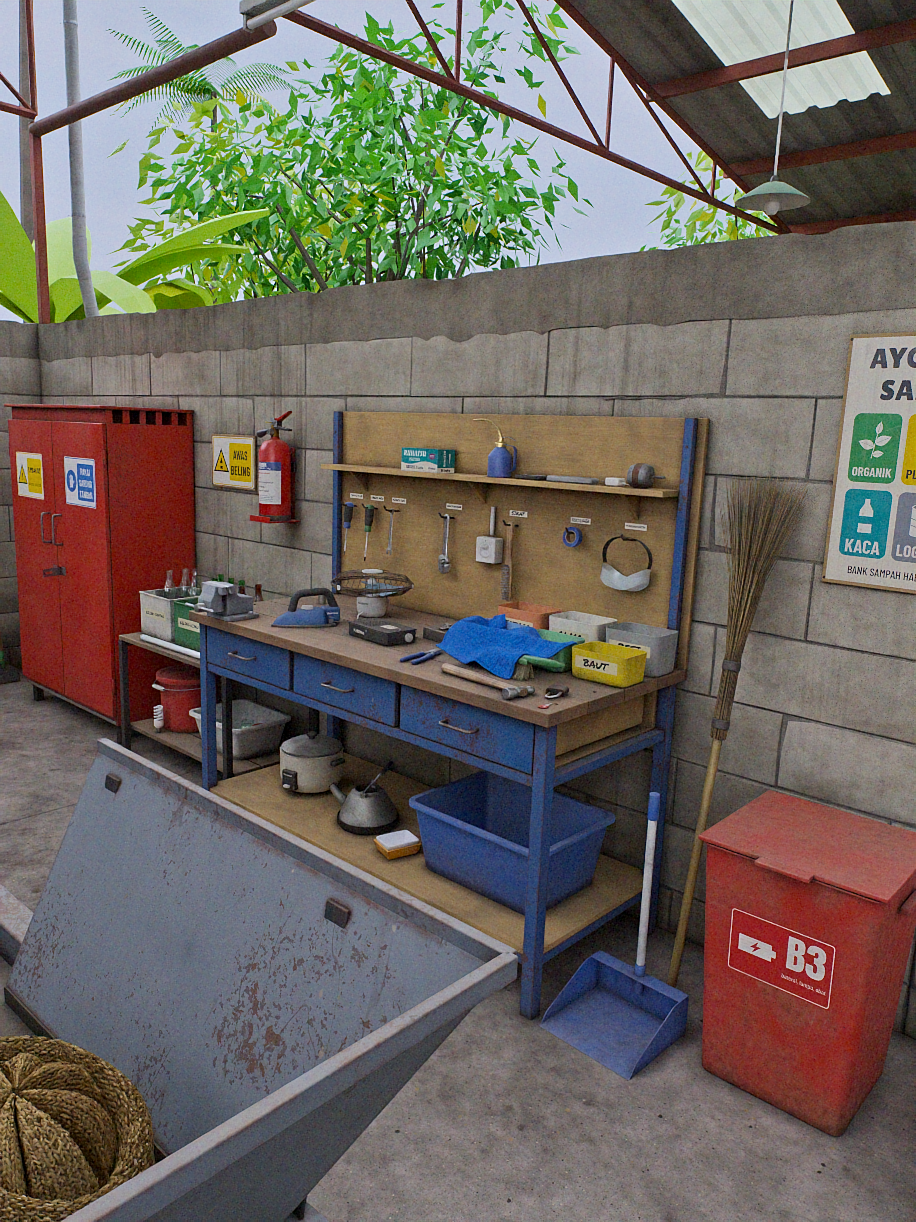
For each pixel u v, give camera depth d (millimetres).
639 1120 2055
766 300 2398
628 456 2708
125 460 4079
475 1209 1803
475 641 2723
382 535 3476
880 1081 2212
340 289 3506
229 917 911
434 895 2641
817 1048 2011
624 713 2618
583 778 2997
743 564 2444
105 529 4065
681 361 2584
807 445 2373
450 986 662
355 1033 775
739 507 2519
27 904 2867
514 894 2550
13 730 4449
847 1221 1808
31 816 3499
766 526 2422
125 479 4094
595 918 2568
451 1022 700
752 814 2237
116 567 4129
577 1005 2456
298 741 3343
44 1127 709
